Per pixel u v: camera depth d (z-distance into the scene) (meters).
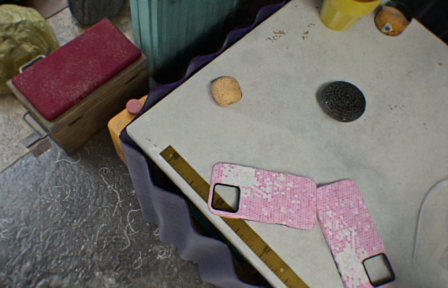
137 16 1.384
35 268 1.226
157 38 1.265
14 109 1.417
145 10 1.191
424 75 0.723
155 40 1.287
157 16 1.162
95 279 1.239
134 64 1.274
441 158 0.659
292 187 0.587
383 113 0.677
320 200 0.586
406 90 0.703
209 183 0.583
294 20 0.729
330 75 0.692
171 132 0.606
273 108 0.649
